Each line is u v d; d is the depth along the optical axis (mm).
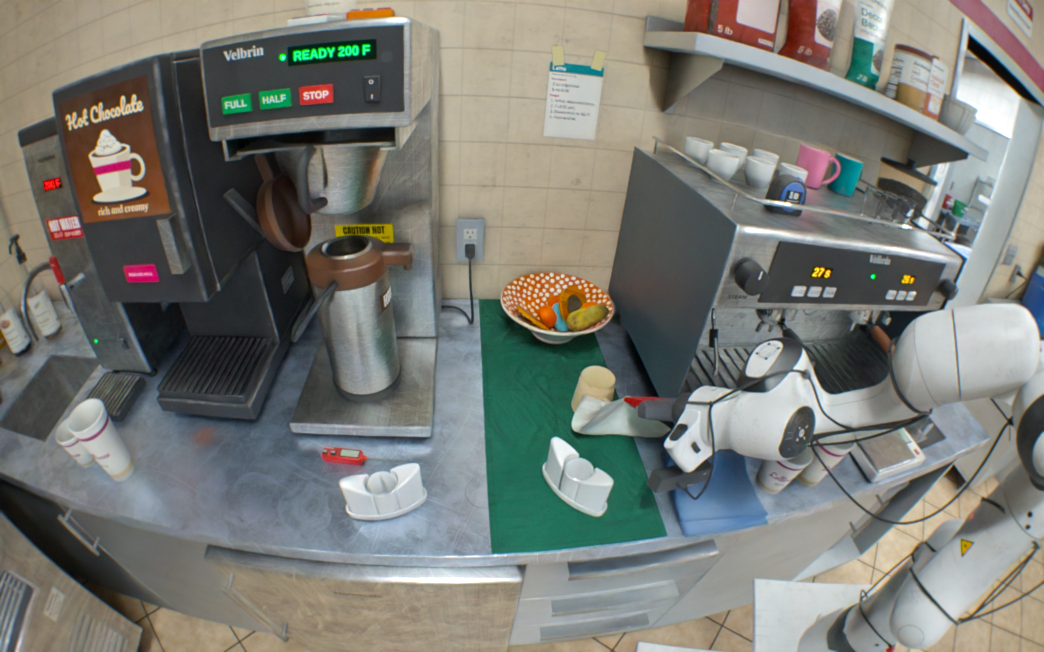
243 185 708
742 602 1141
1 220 809
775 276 635
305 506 656
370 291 708
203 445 720
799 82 825
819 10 679
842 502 722
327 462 740
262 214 601
